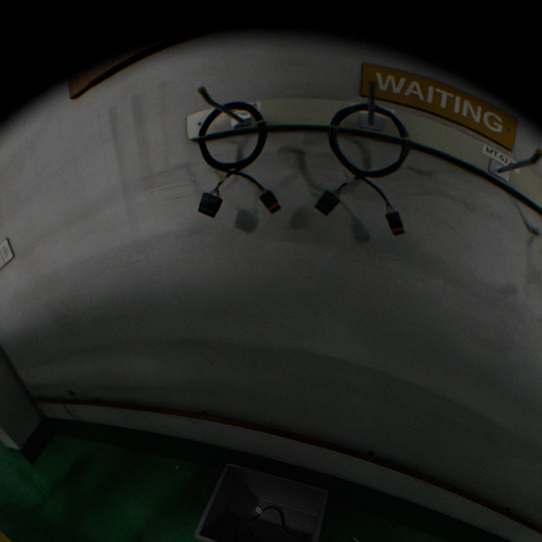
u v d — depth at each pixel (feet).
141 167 0.703
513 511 2.314
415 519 3.181
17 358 2.619
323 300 1.506
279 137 0.549
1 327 2.027
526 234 0.446
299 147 0.595
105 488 3.673
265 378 2.286
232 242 1.263
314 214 0.983
